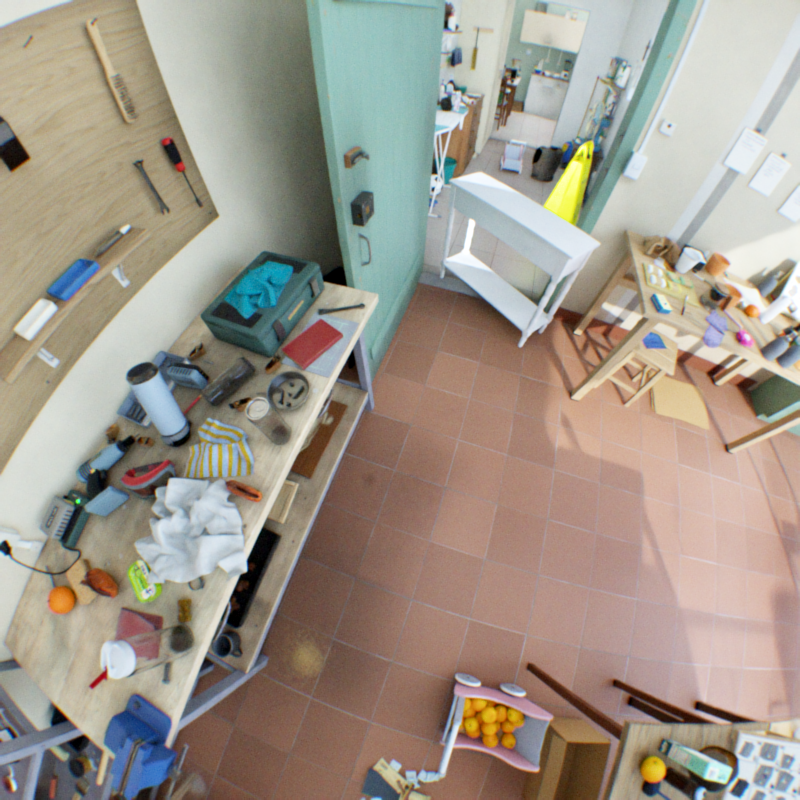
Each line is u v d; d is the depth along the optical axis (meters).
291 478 1.389
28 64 0.258
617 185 1.324
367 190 0.995
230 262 1.120
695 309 1.185
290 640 1.249
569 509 1.570
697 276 1.320
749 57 0.587
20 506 0.554
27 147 0.353
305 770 0.961
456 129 2.899
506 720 1.009
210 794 0.846
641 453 1.730
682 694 1.064
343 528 1.514
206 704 0.711
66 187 0.475
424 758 1.010
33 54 0.254
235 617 1.089
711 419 1.854
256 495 0.689
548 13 3.746
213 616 0.598
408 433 1.776
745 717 0.748
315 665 1.201
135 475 0.749
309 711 1.099
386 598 1.359
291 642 1.245
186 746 0.419
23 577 0.559
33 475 0.588
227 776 0.906
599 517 1.546
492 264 2.553
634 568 1.407
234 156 0.926
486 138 3.847
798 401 1.502
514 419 1.832
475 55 2.641
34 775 0.280
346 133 0.739
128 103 0.492
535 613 1.323
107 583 0.568
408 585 1.390
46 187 0.432
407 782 0.931
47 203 0.449
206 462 0.753
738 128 0.836
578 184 2.177
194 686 1.019
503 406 1.874
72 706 0.437
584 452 1.732
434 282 2.412
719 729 0.481
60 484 0.672
